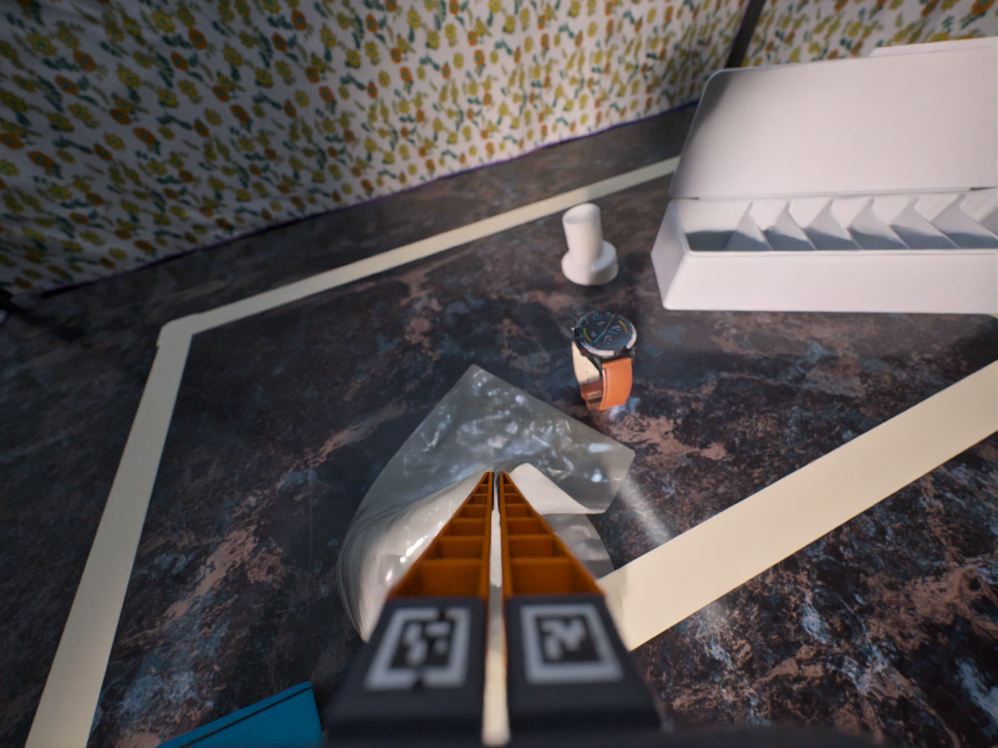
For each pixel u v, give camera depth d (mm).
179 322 418
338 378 336
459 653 52
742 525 223
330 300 415
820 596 197
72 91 364
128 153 416
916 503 221
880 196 320
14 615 234
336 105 458
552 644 54
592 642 54
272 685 197
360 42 423
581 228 339
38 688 208
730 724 170
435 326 368
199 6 358
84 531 266
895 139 285
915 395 266
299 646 207
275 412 318
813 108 273
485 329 357
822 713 169
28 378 383
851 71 252
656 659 188
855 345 299
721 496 235
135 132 406
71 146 395
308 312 405
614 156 579
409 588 73
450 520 104
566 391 300
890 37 472
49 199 416
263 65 405
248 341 384
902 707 168
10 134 371
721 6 580
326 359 354
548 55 528
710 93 272
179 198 468
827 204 330
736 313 336
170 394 346
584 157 589
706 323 332
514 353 333
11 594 243
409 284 418
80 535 264
